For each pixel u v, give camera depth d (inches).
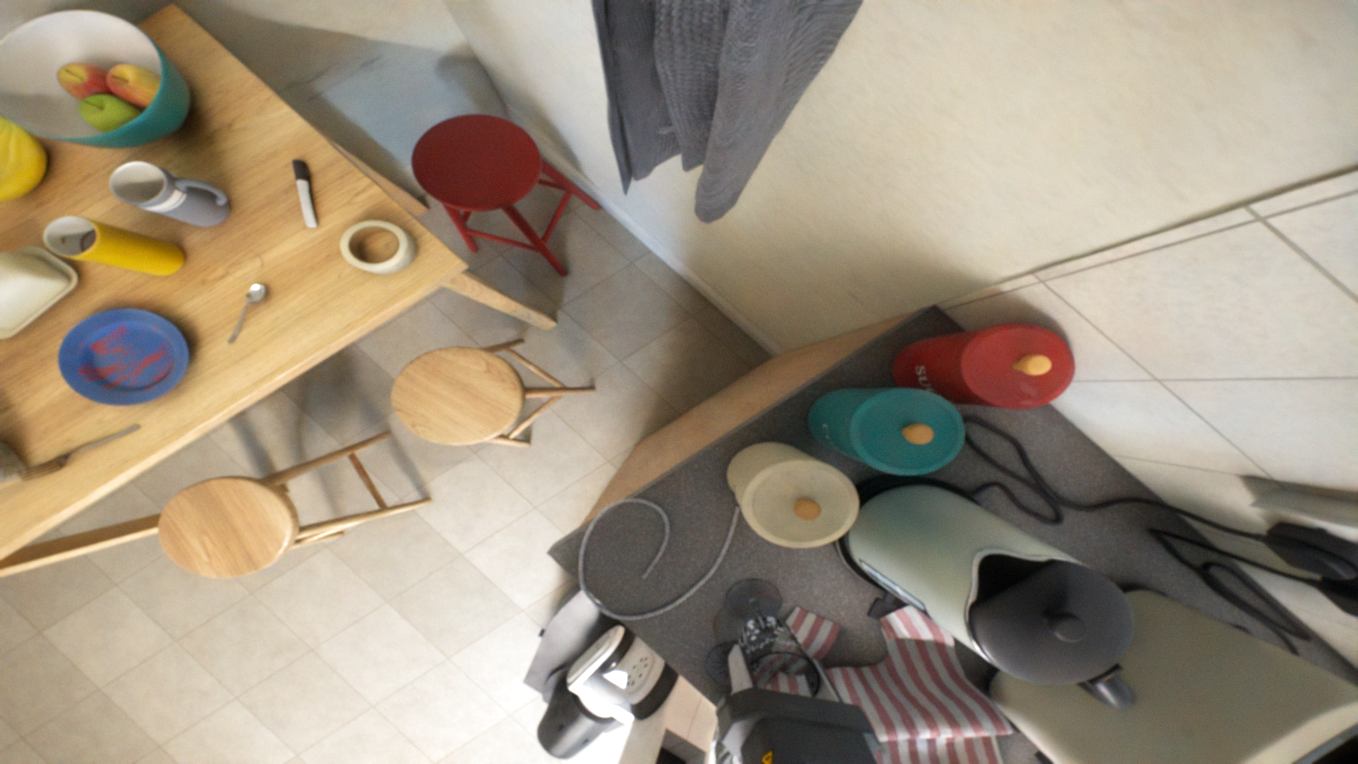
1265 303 11.32
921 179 16.44
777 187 24.18
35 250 28.33
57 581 56.53
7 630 56.28
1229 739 14.49
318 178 29.06
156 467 57.13
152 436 28.36
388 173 52.96
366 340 57.84
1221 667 16.25
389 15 37.89
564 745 42.17
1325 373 11.64
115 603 56.43
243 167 29.08
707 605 21.44
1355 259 9.39
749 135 14.68
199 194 26.95
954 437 16.37
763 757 11.99
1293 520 14.83
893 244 20.87
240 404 28.77
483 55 43.66
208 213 27.79
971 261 18.05
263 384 28.51
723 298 53.19
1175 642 17.76
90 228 25.74
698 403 57.58
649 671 32.92
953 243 17.95
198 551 39.39
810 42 12.92
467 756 55.75
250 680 56.08
